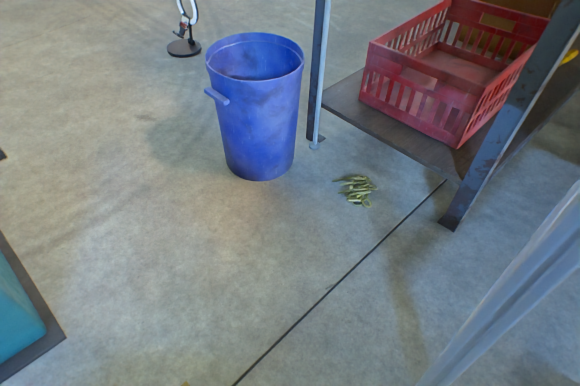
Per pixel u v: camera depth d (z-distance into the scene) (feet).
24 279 3.205
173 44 6.081
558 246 1.382
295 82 3.377
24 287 3.156
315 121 4.227
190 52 5.922
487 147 2.974
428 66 3.379
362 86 4.022
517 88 2.614
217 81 3.266
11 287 2.707
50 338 2.877
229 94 3.301
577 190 3.075
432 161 3.490
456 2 4.478
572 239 1.334
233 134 3.656
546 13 4.296
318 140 4.573
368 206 3.837
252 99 3.274
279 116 3.494
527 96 2.596
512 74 3.635
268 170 3.973
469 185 3.265
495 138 2.893
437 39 4.828
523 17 4.110
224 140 3.880
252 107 3.338
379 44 3.631
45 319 2.974
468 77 4.455
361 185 3.876
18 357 2.789
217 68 3.710
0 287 2.429
